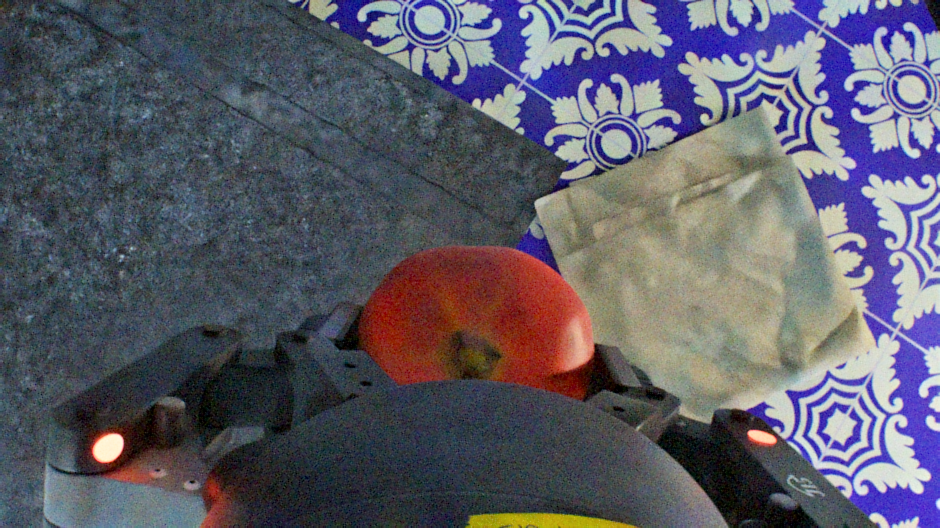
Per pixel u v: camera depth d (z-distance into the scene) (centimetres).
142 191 52.0
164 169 52.2
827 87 55.4
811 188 54.7
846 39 55.9
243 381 16.7
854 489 52.7
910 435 53.3
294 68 53.3
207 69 53.0
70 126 52.2
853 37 55.9
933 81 55.9
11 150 51.8
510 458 7.2
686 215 53.6
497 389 9.0
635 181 53.9
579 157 54.1
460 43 54.5
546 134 54.1
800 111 55.2
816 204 54.6
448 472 6.8
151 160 52.2
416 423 8.0
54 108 52.3
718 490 16.9
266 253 52.0
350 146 53.0
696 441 16.9
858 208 54.7
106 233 51.6
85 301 51.1
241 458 11.8
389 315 19.6
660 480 8.0
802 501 13.4
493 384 9.1
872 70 55.7
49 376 50.5
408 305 19.4
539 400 8.8
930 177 55.2
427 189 52.9
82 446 11.6
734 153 54.4
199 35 53.2
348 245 52.3
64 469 11.7
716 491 16.9
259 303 51.6
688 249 53.4
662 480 8.0
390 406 8.6
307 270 52.0
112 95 52.5
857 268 54.2
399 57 54.2
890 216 54.7
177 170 52.2
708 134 54.5
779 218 53.8
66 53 52.7
